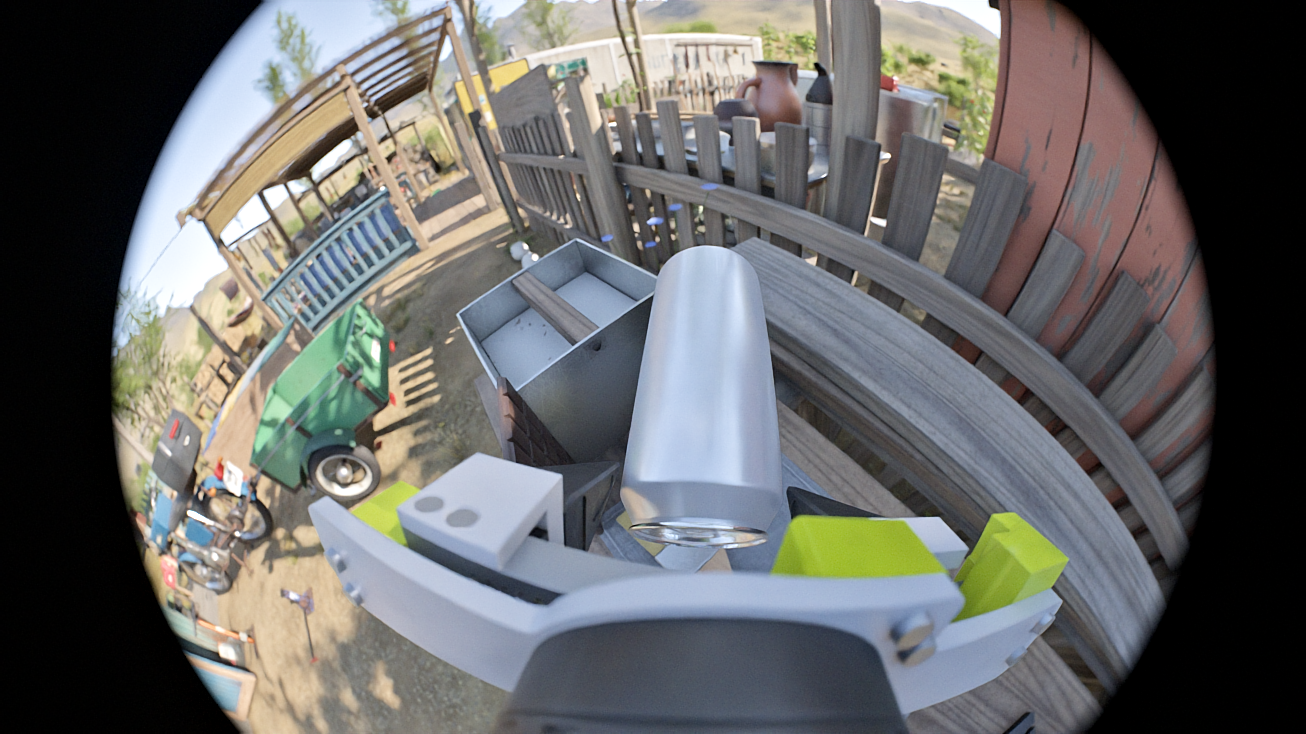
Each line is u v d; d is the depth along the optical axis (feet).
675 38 13.088
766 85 2.386
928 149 0.993
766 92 2.428
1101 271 0.507
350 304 9.041
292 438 2.663
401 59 6.386
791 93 2.400
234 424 3.491
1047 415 1.024
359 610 2.582
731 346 0.440
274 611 2.155
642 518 0.361
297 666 1.606
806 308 1.166
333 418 3.105
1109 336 0.536
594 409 0.943
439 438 4.313
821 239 1.843
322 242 6.920
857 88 1.122
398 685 1.977
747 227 2.432
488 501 0.172
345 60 3.498
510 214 8.041
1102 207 0.367
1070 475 0.517
